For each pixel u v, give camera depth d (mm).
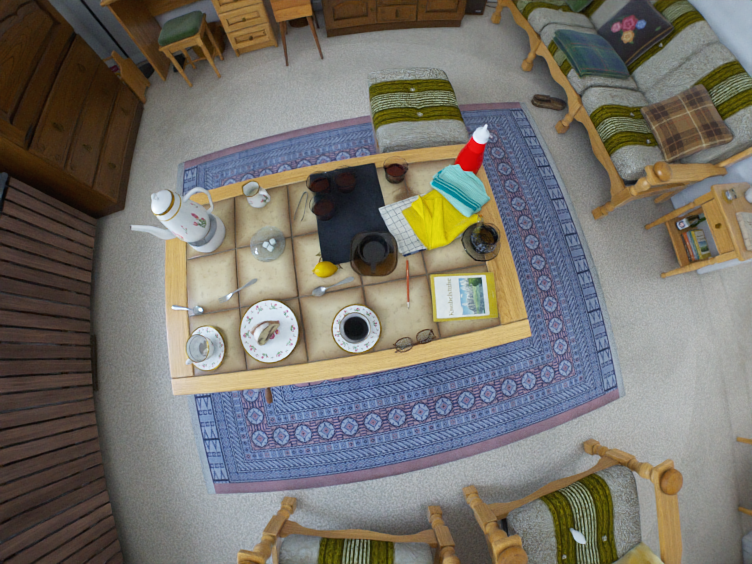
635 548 760
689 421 1271
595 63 1263
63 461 949
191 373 847
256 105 1759
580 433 1297
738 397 1283
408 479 1272
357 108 1734
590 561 774
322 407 1348
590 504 832
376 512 1232
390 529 1209
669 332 1404
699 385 1319
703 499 1145
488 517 955
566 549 803
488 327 881
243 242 942
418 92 1263
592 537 800
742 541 1042
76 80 1129
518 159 1643
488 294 890
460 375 1378
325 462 1286
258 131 1706
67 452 987
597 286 1468
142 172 1666
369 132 1681
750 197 976
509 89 1788
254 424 1325
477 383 1367
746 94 838
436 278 902
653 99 1278
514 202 1578
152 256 1529
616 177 1326
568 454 1274
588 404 1324
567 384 1353
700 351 1368
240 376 847
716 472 1179
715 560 1034
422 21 1882
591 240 1536
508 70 1836
